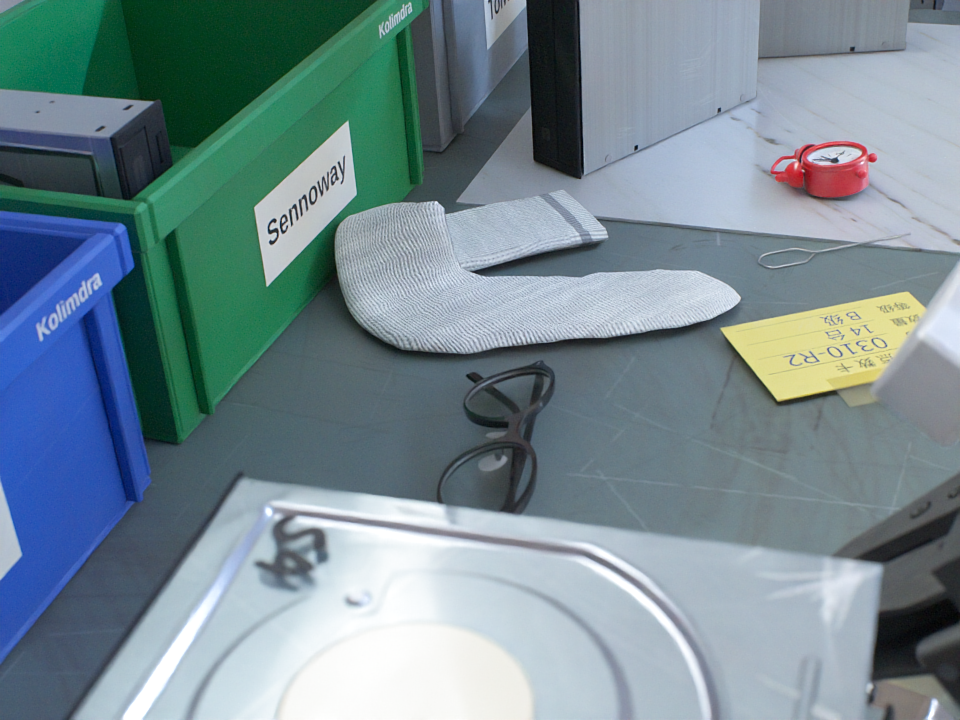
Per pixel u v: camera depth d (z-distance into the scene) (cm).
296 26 91.6
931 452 67.2
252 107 71.8
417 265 80.1
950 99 99.5
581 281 80.3
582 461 68.2
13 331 55.5
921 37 109.2
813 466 66.8
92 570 63.7
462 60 98.8
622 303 77.6
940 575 41.0
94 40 93.0
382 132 87.3
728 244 84.8
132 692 33.6
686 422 70.3
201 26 94.0
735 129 97.5
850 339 74.8
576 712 32.3
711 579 35.7
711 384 72.9
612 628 34.8
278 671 33.9
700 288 78.9
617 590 35.9
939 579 41.0
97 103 68.1
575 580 36.3
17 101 68.8
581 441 69.5
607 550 36.8
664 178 91.9
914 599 42.0
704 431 69.6
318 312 81.0
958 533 41.9
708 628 34.3
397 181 90.4
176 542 64.9
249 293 75.1
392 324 77.6
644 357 75.3
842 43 106.8
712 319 78.0
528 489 62.4
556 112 91.5
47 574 61.3
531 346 76.8
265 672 33.9
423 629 34.7
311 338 78.7
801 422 69.7
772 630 34.1
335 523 38.7
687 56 95.0
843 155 89.2
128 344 68.7
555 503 65.7
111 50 94.9
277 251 77.1
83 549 63.7
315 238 81.1
